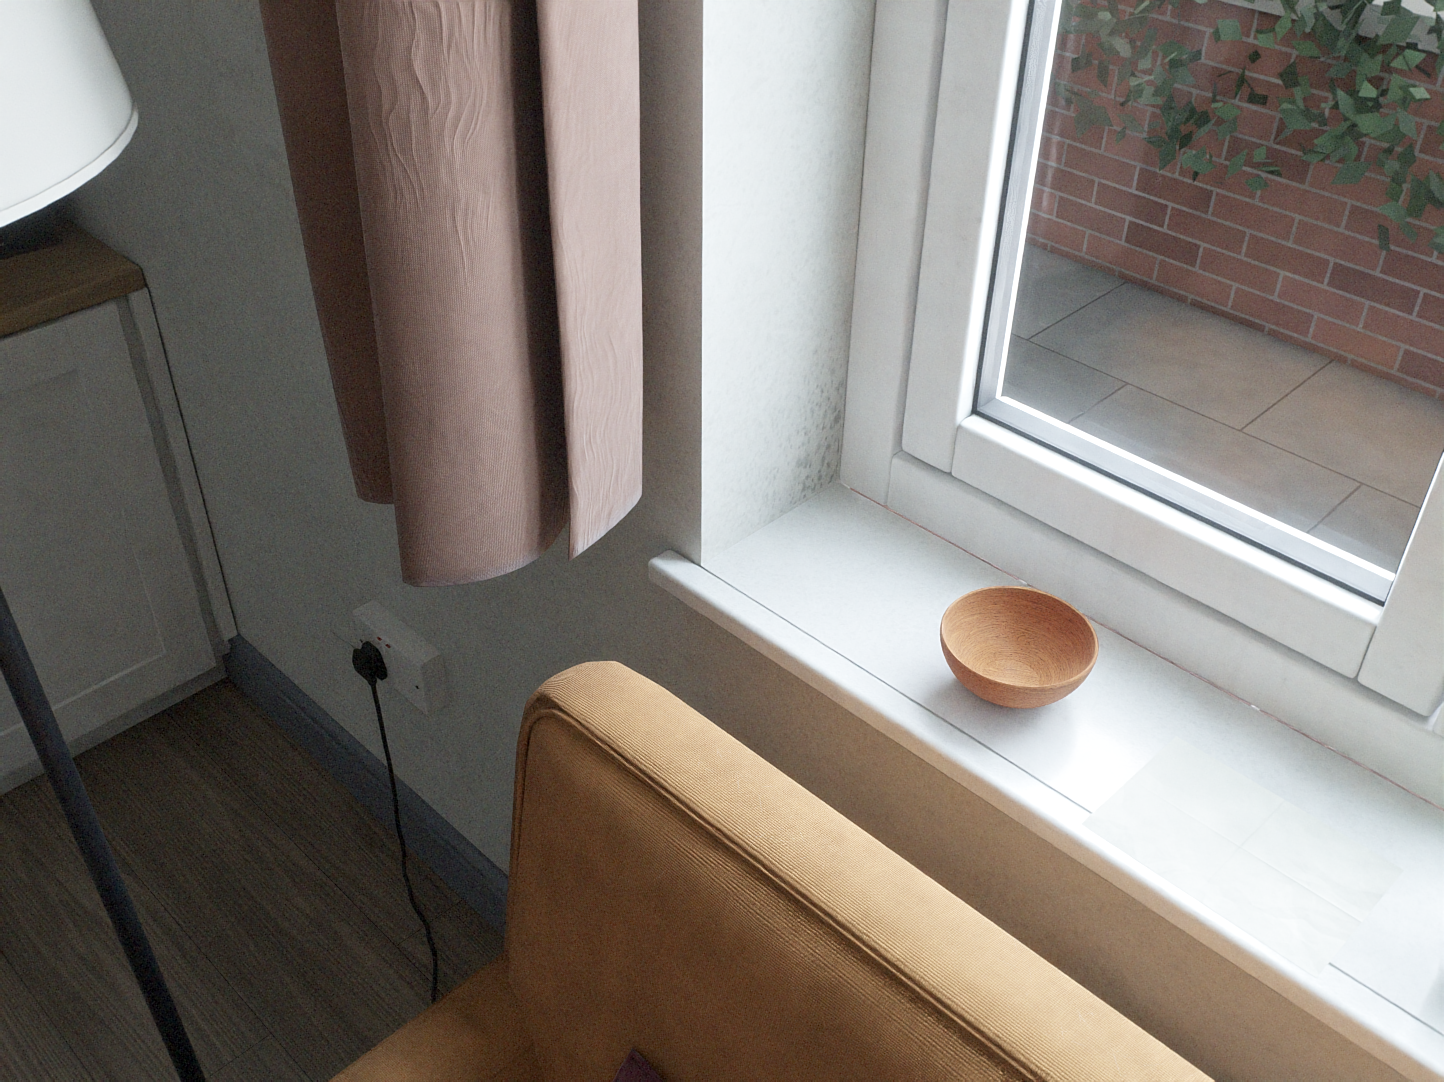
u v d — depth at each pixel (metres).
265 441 1.823
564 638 1.468
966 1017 0.832
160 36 1.535
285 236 1.528
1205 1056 1.034
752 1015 0.925
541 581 1.450
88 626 2.051
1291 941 0.919
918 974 0.852
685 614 1.281
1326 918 0.934
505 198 0.885
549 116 0.859
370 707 1.971
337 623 1.921
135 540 2.035
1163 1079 0.793
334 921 1.957
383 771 2.022
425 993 1.867
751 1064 0.937
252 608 2.152
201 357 1.856
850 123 1.106
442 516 0.987
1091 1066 0.797
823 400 1.251
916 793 1.148
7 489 1.868
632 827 0.987
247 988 1.869
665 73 0.993
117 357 1.889
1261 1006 0.971
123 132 0.833
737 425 1.175
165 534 2.067
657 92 1.007
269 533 1.959
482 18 0.814
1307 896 0.948
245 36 1.400
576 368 0.971
